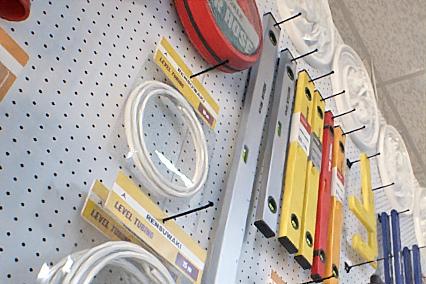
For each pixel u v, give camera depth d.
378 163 2.291
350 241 1.899
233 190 1.242
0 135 0.824
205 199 1.232
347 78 2.111
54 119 0.915
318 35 1.893
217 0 1.266
